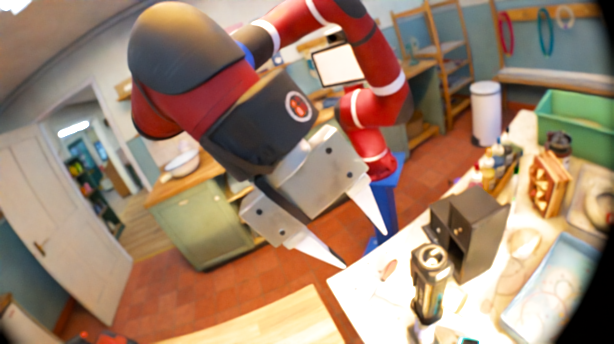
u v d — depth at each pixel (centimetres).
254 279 157.5
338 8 42.0
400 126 195.3
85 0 113.1
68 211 161.7
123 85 165.6
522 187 48.3
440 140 219.5
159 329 127.3
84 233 170.1
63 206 157.7
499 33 169.0
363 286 51.1
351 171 20.2
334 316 108.3
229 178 182.9
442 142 214.8
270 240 20.8
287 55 218.0
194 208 158.2
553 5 98.9
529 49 144.8
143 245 254.2
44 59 140.4
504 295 28.6
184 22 15.6
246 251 185.1
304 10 44.7
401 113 61.1
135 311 148.7
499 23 156.9
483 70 214.7
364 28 44.5
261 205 20.2
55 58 150.7
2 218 123.8
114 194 547.6
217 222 165.8
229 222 168.6
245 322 50.6
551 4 100.5
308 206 20.5
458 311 32.1
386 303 43.7
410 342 32.1
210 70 15.6
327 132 20.3
